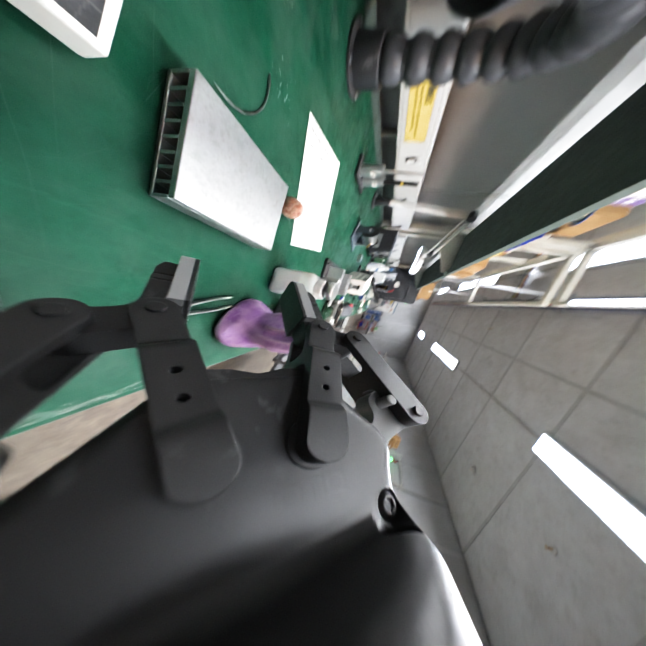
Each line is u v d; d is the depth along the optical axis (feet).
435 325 26.047
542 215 1.527
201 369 0.171
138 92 0.417
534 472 6.960
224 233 0.731
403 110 1.469
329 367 0.240
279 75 0.696
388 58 0.983
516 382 9.309
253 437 0.169
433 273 5.275
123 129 0.417
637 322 5.832
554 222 1.361
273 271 1.106
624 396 5.474
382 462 0.205
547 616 5.229
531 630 5.421
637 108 1.070
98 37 0.303
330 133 1.111
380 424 0.262
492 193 2.540
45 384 0.175
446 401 15.097
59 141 0.355
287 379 0.224
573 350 7.327
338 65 0.960
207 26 0.477
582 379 6.654
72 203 0.393
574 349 7.306
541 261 4.200
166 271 0.270
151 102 0.440
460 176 2.346
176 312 0.216
